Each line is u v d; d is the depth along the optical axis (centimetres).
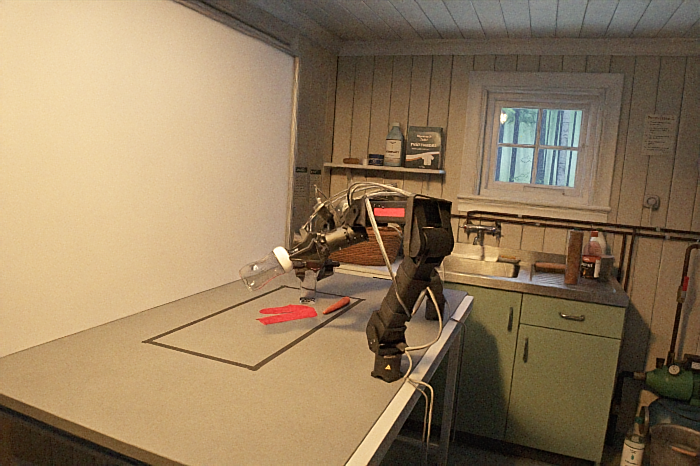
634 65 252.1
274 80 203.3
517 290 226.7
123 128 134.0
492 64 277.7
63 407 89.4
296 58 216.9
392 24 257.8
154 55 141.2
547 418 229.4
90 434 83.7
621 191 260.0
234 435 85.3
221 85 171.6
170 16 145.1
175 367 110.9
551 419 228.8
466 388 242.3
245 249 197.4
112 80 128.6
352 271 260.8
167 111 148.8
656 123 250.1
